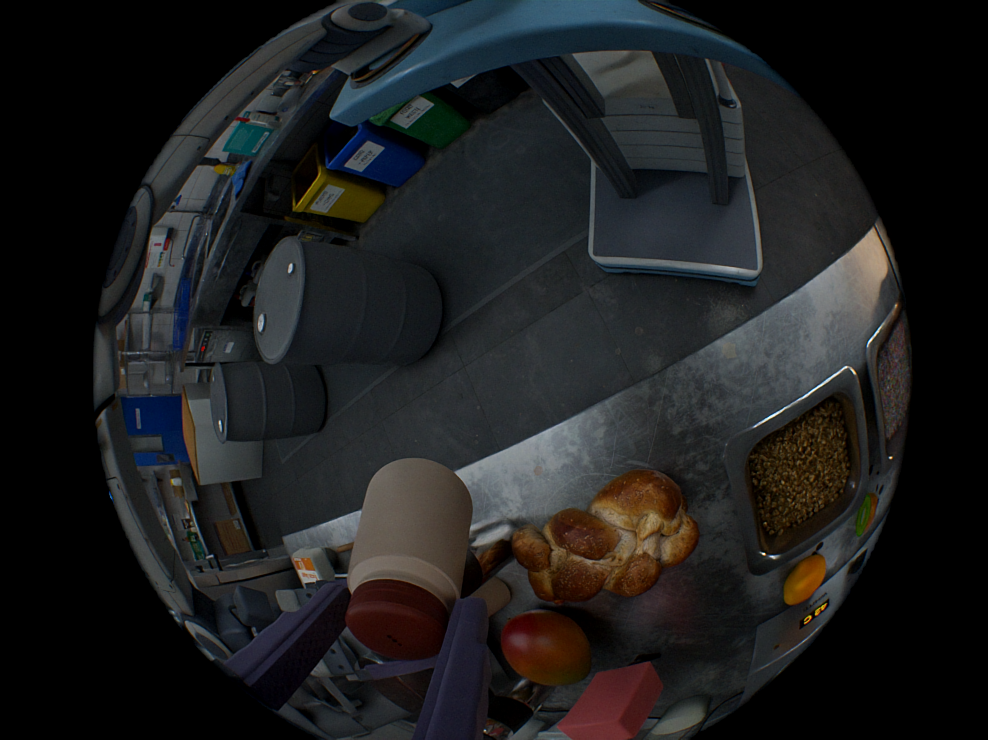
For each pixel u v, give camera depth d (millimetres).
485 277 1557
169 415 2964
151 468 2447
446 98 1544
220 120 122
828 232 790
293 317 1063
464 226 1612
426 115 1390
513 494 466
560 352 1396
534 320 1448
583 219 1330
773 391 306
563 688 420
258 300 1252
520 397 1483
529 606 454
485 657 85
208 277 1483
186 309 1848
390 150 1527
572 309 1368
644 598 372
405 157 1626
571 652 345
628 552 336
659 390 375
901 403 152
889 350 174
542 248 1422
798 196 848
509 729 283
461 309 1621
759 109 832
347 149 1371
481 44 208
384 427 1887
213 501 3201
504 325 1515
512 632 377
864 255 207
